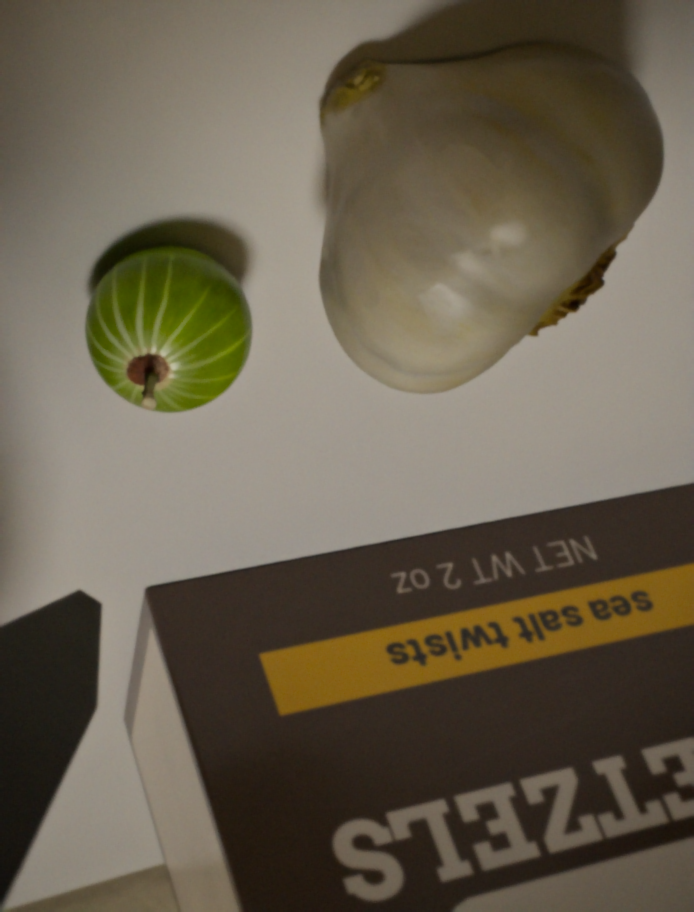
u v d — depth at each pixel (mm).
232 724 281
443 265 187
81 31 189
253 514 287
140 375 211
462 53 212
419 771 283
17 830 61
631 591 313
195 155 211
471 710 291
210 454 267
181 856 301
